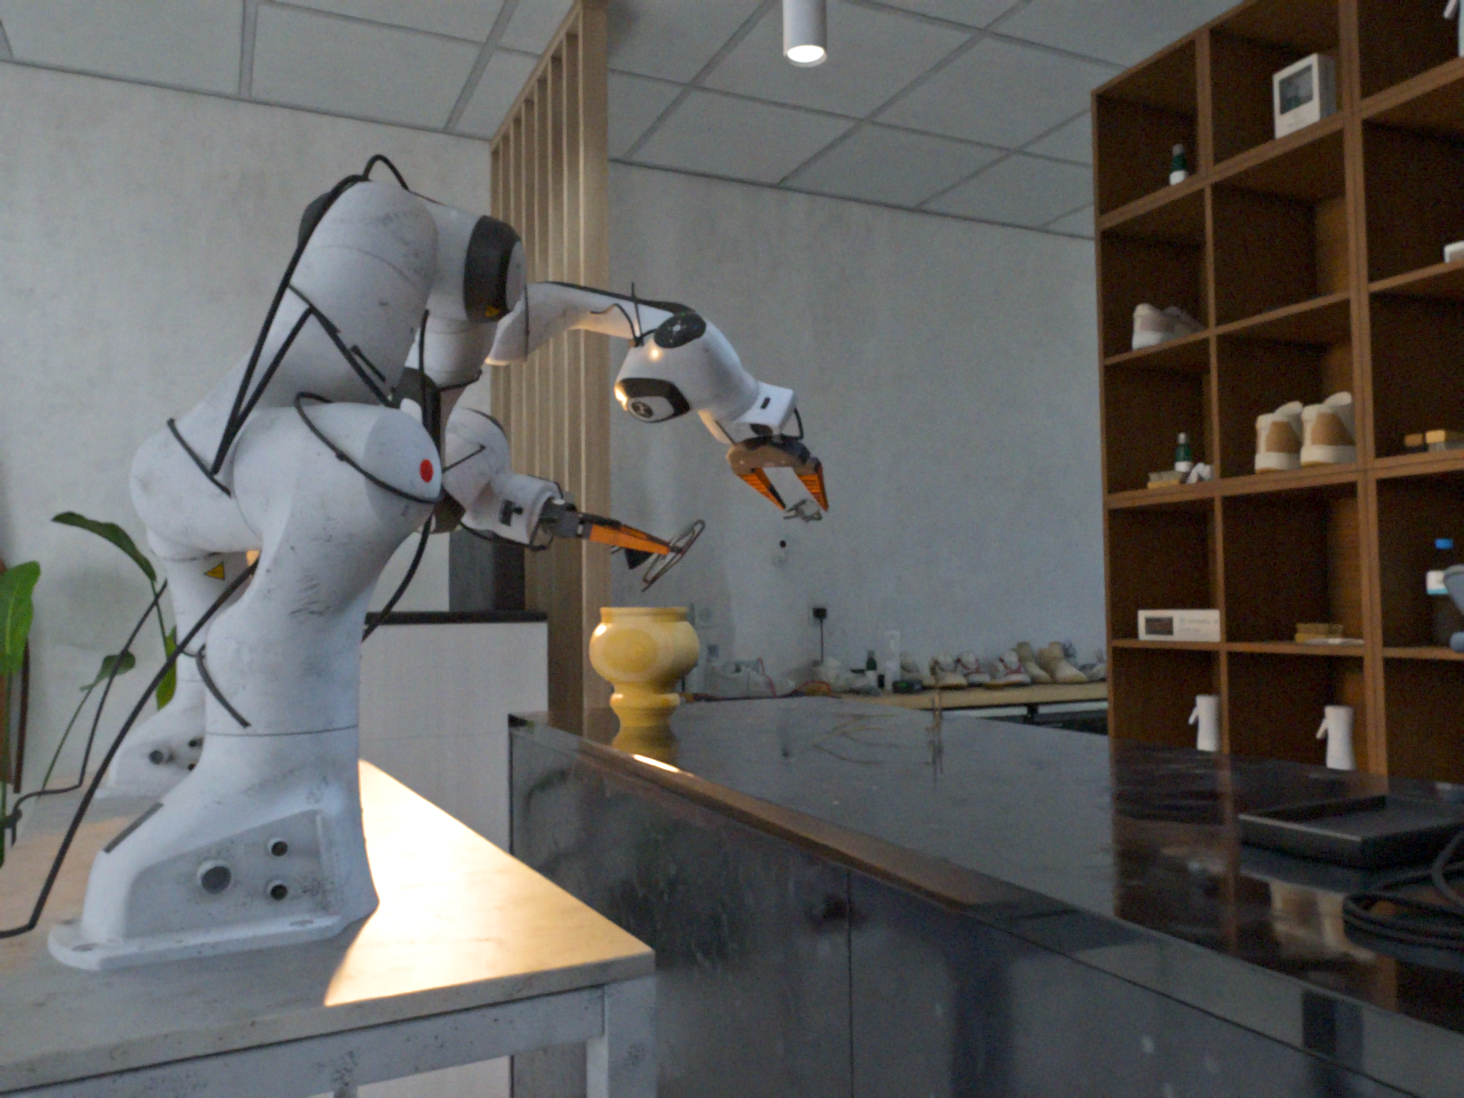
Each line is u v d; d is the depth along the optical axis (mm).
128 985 689
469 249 1044
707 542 3918
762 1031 888
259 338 799
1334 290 2582
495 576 2629
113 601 3140
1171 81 2746
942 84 3294
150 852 759
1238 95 2527
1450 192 2270
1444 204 2260
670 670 1412
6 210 3076
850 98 3378
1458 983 446
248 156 3345
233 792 794
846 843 770
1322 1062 443
